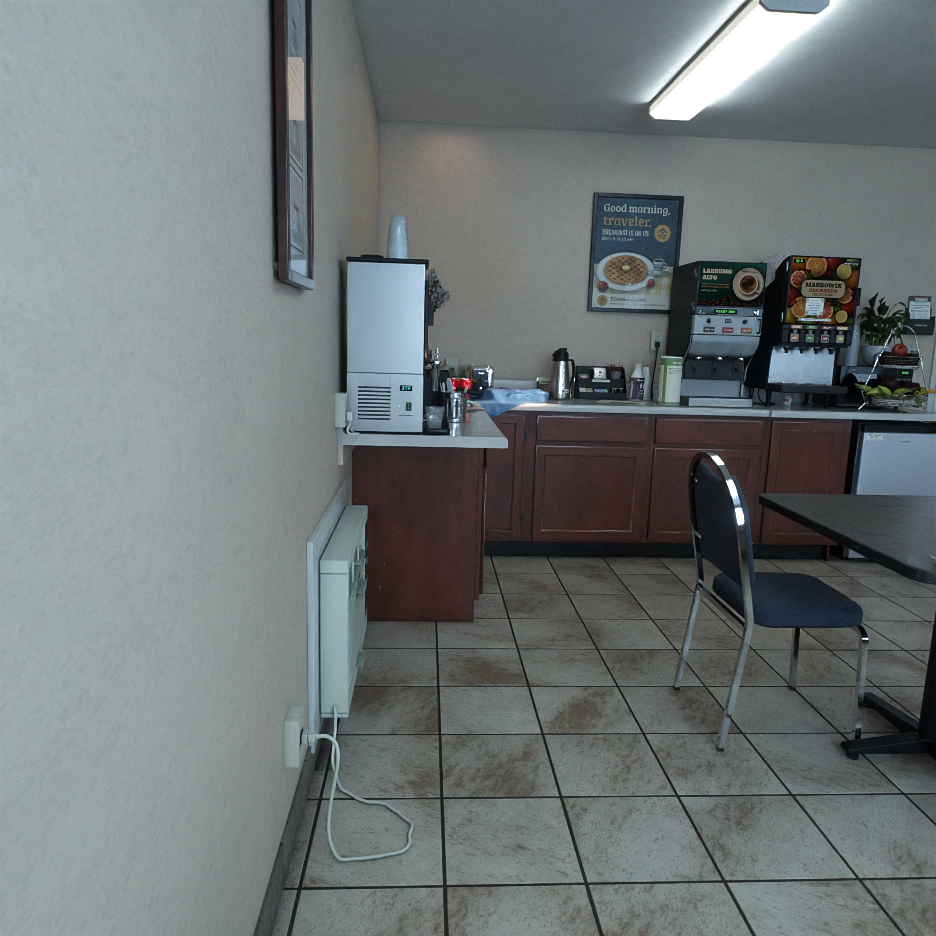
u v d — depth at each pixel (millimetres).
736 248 4624
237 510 1231
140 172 791
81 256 660
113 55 718
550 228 4534
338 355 2601
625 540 4331
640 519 4313
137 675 810
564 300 4617
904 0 2668
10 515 555
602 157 4478
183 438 949
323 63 2105
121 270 747
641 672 2864
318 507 2180
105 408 716
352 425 2637
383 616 3291
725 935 1597
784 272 4206
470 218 4495
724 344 4211
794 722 2517
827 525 2157
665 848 1866
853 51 3137
